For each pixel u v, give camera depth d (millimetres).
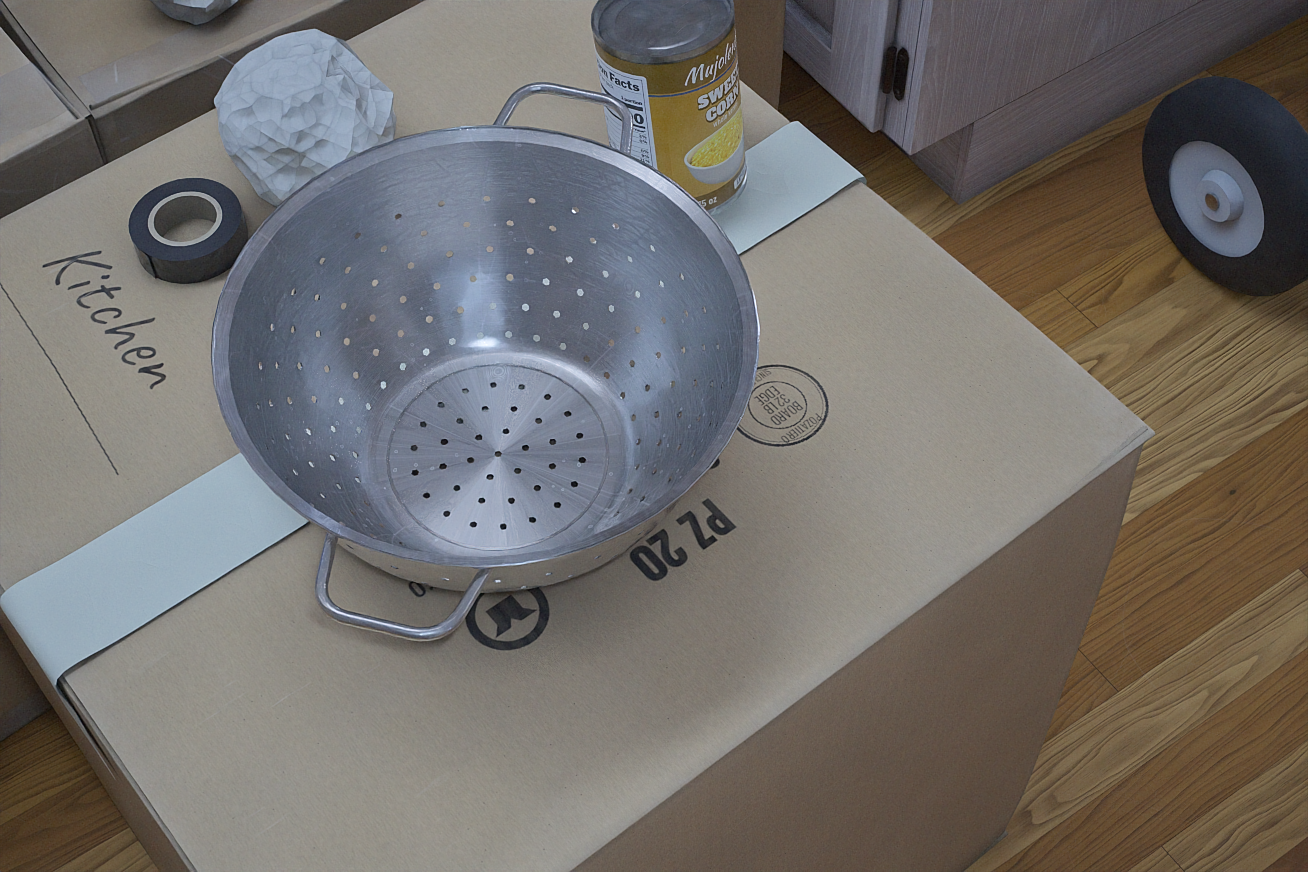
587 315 920
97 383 955
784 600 875
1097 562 1023
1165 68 1784
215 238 988
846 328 973
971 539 894
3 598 878
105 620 870
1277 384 1603
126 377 957
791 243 1010
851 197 1030
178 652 861
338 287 890
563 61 1096
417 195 888
